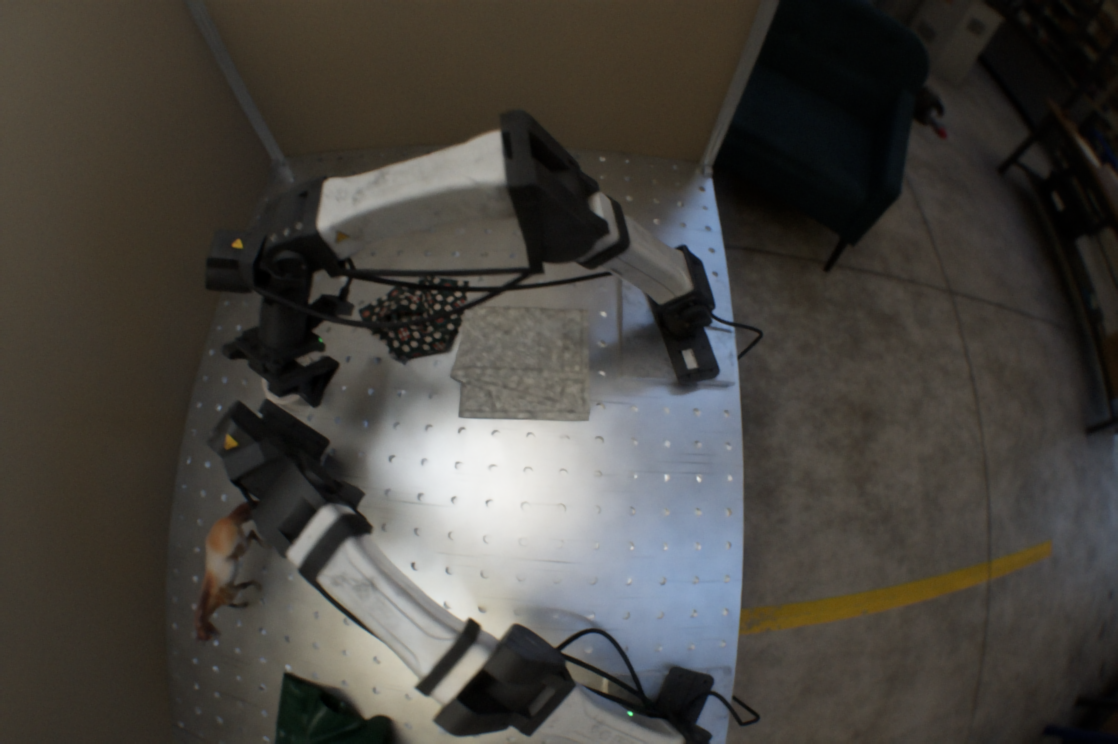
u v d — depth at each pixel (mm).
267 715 515
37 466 325
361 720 523
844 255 1652
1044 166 2263
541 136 359
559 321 708
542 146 363
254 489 372
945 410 1444
